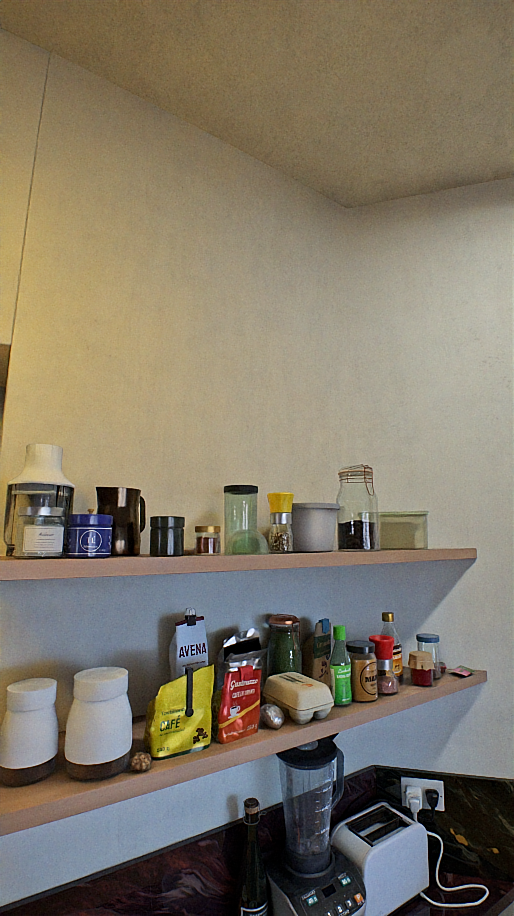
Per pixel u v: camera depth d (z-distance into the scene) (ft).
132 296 3.534
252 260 4.298
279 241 4.542
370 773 4.064
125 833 2.899
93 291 3.360
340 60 3.560
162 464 3.463
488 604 4.136
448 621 4.210
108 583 3.101
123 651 3.085
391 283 4.946
